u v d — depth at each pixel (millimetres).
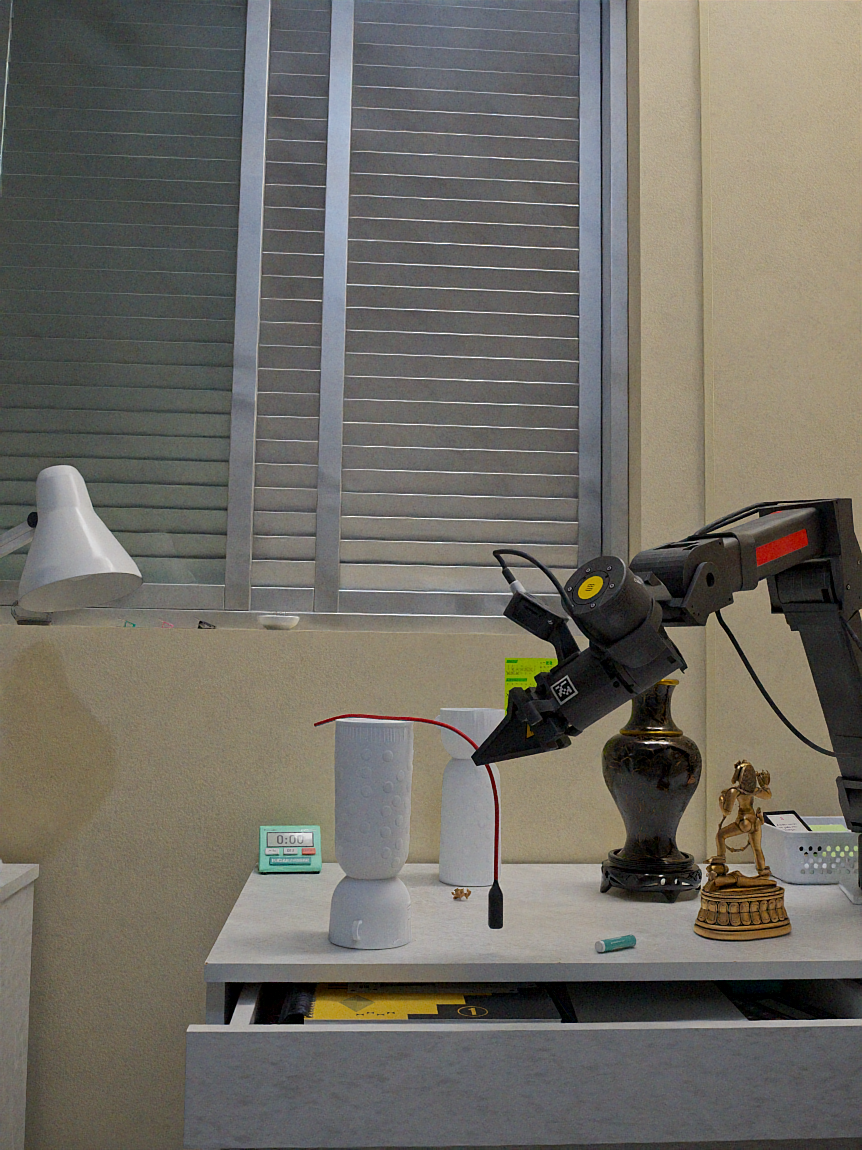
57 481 1119
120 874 1303
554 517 1504
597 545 1494
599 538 1495
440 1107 778
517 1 1564
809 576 1059
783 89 1454
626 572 828
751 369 1415
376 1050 779
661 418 1401
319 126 1500
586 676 873
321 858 1321
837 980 952
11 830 1299
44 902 1294
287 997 881
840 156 1451
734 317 1420
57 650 1321
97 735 1316
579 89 1552
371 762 932
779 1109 795
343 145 1496
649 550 930
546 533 1497
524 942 950
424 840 1332
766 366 1417
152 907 1302
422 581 1481
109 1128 1276
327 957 890
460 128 1543
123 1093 1281
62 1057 1279
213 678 1331
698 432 1402
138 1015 1290
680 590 878
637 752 1140
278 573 1444
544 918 1042
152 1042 1288
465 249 1522
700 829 1357
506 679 1356
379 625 1413
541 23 1564
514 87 1553
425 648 1353
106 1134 1275
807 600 1065
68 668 1320
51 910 1294
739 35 1456
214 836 1315
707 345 1406
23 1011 1226
